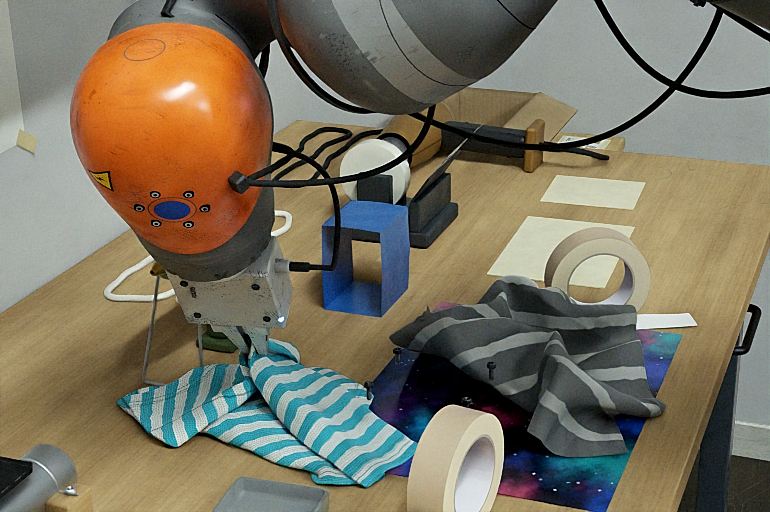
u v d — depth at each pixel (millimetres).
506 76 2535
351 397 1179
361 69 811
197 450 1150
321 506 1043
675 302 1413
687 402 1215
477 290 1448
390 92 824
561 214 1654
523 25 809
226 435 1153
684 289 1443
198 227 935
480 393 1233
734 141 2429
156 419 1182
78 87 888
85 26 1502
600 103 2490
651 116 2466
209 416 1154
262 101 921
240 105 888
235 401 1164
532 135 1773
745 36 2358
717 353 1303
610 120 2495
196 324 1380
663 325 1357
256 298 1075
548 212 1661
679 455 1132
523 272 1488
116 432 1180
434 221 1581
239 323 1110
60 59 1466
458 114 2316
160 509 1067
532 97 2263
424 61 803
